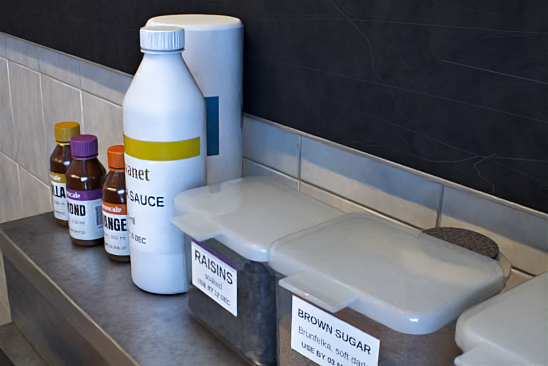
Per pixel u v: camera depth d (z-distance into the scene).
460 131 0.599
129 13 1.019
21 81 1.511
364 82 0.676
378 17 0.646
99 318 0.593
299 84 0.752
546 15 0.516
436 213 0.666
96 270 0.677
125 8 1.026
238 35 0.766
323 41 0.710
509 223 0.603
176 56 0.588
